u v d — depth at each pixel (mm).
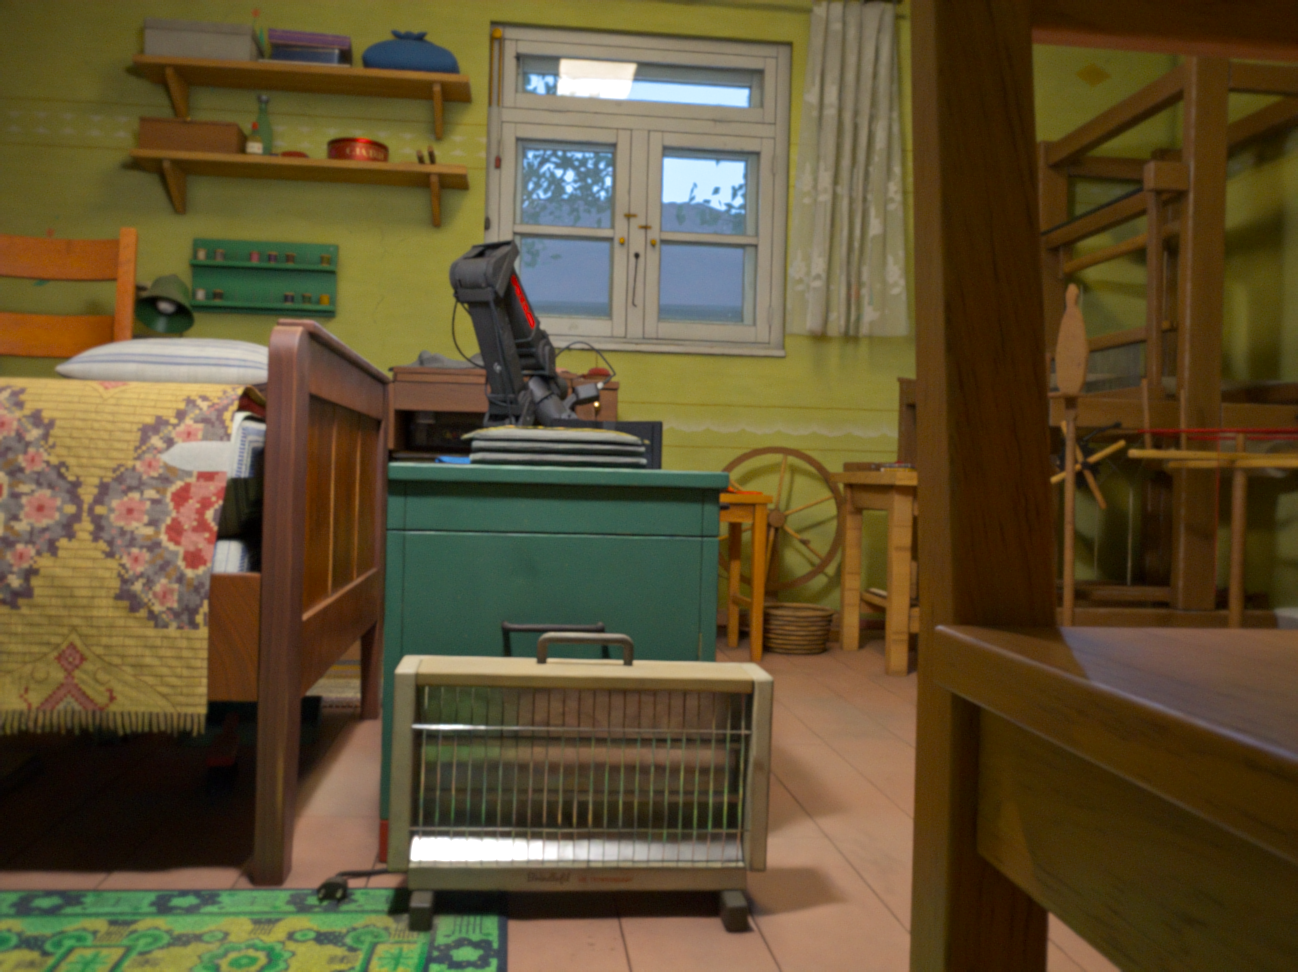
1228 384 3272
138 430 1352
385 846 1417
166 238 3562
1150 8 390
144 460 1345
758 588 3068
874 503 3098
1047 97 3874
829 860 1477
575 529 1441
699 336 3778
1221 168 2906
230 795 1694
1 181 3507
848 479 3226
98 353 1724
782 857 1483
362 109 3625
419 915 1195
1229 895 223
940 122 370
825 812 1691
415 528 1419
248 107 3587
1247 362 3492
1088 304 3893
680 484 1445
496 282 1976
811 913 1294
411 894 1305
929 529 368
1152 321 2963
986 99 372
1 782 1660
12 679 1296
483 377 3186
